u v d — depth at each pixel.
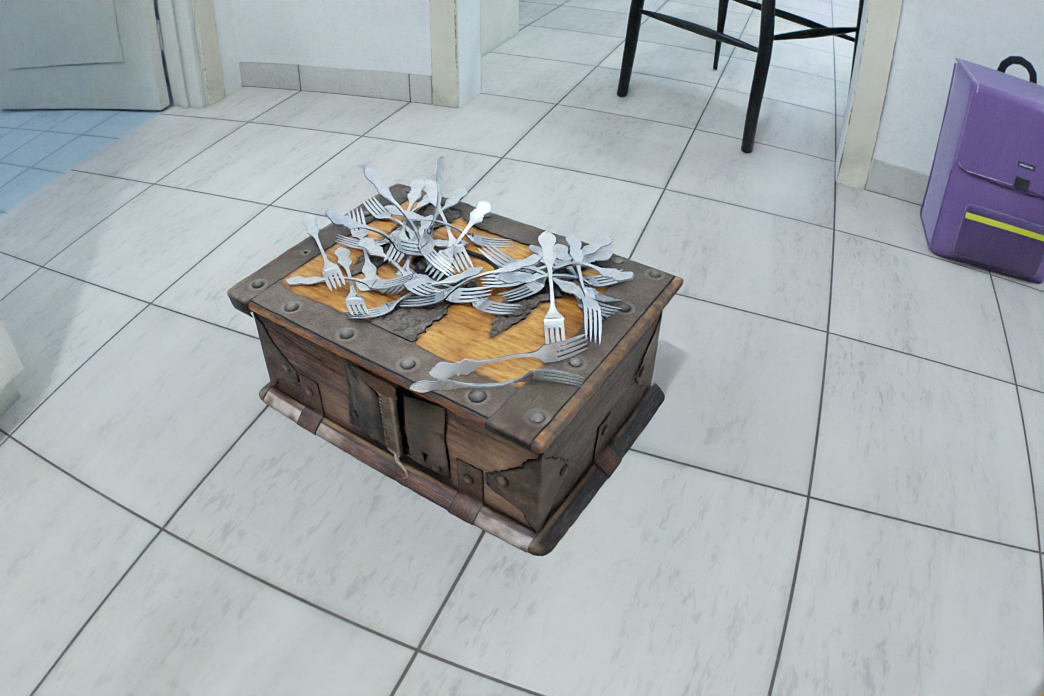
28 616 0.677
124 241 1.305
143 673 0.646
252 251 1.262
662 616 0.724
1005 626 0.668
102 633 0.676
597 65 2.044
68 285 1.192
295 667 0.671
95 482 0.844
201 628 0.697
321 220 1.342
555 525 0.805
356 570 0.768
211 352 1.048
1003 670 0.624
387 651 0.692
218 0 1.758
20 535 0.765
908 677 0.639
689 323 1.105
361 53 1.778
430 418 0.778
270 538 0.796
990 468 0.859
